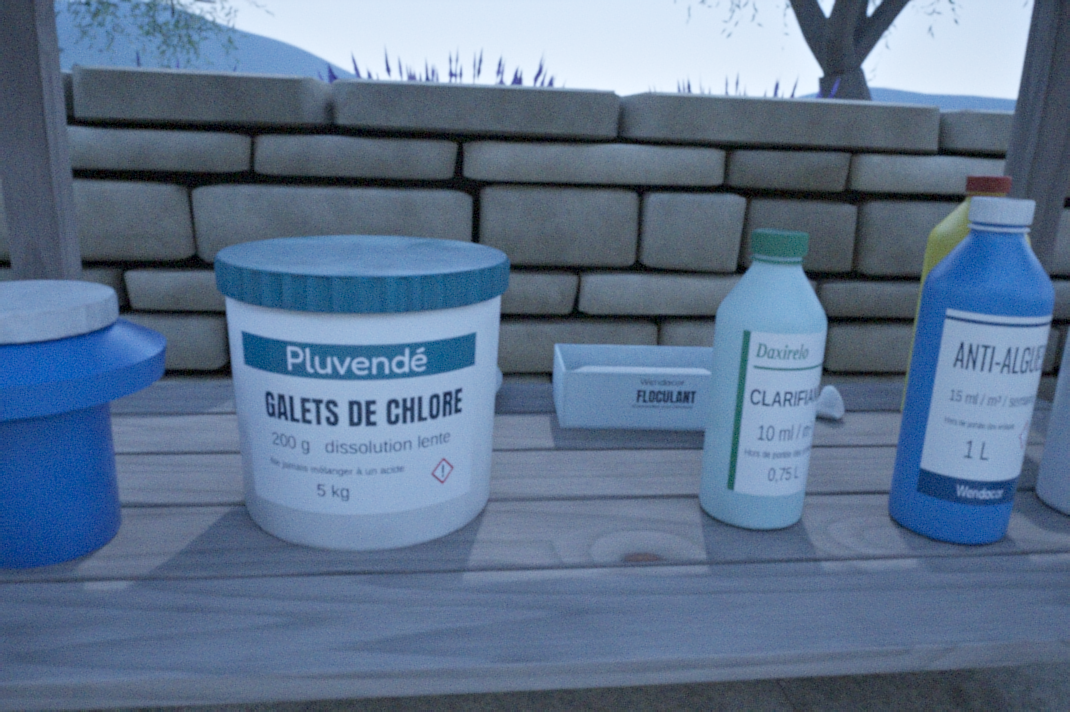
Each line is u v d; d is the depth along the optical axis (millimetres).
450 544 583
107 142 1027
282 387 538
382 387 534
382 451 547
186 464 704
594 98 1080
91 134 1023
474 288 550
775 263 585
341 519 558
